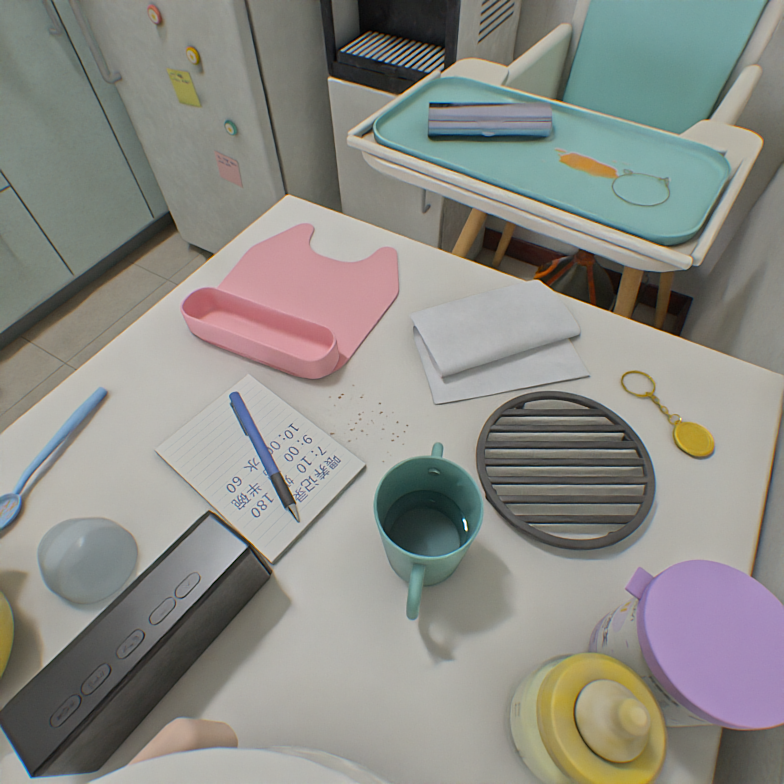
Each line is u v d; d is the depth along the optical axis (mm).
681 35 878
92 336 1494
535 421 441
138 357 492
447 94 748
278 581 366
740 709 225
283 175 1263
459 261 565
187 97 1167
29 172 1274
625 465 400
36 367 1429
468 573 367
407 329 507
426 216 1266
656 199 588
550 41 918
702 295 1305
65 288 1559
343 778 156
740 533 380
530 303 496
